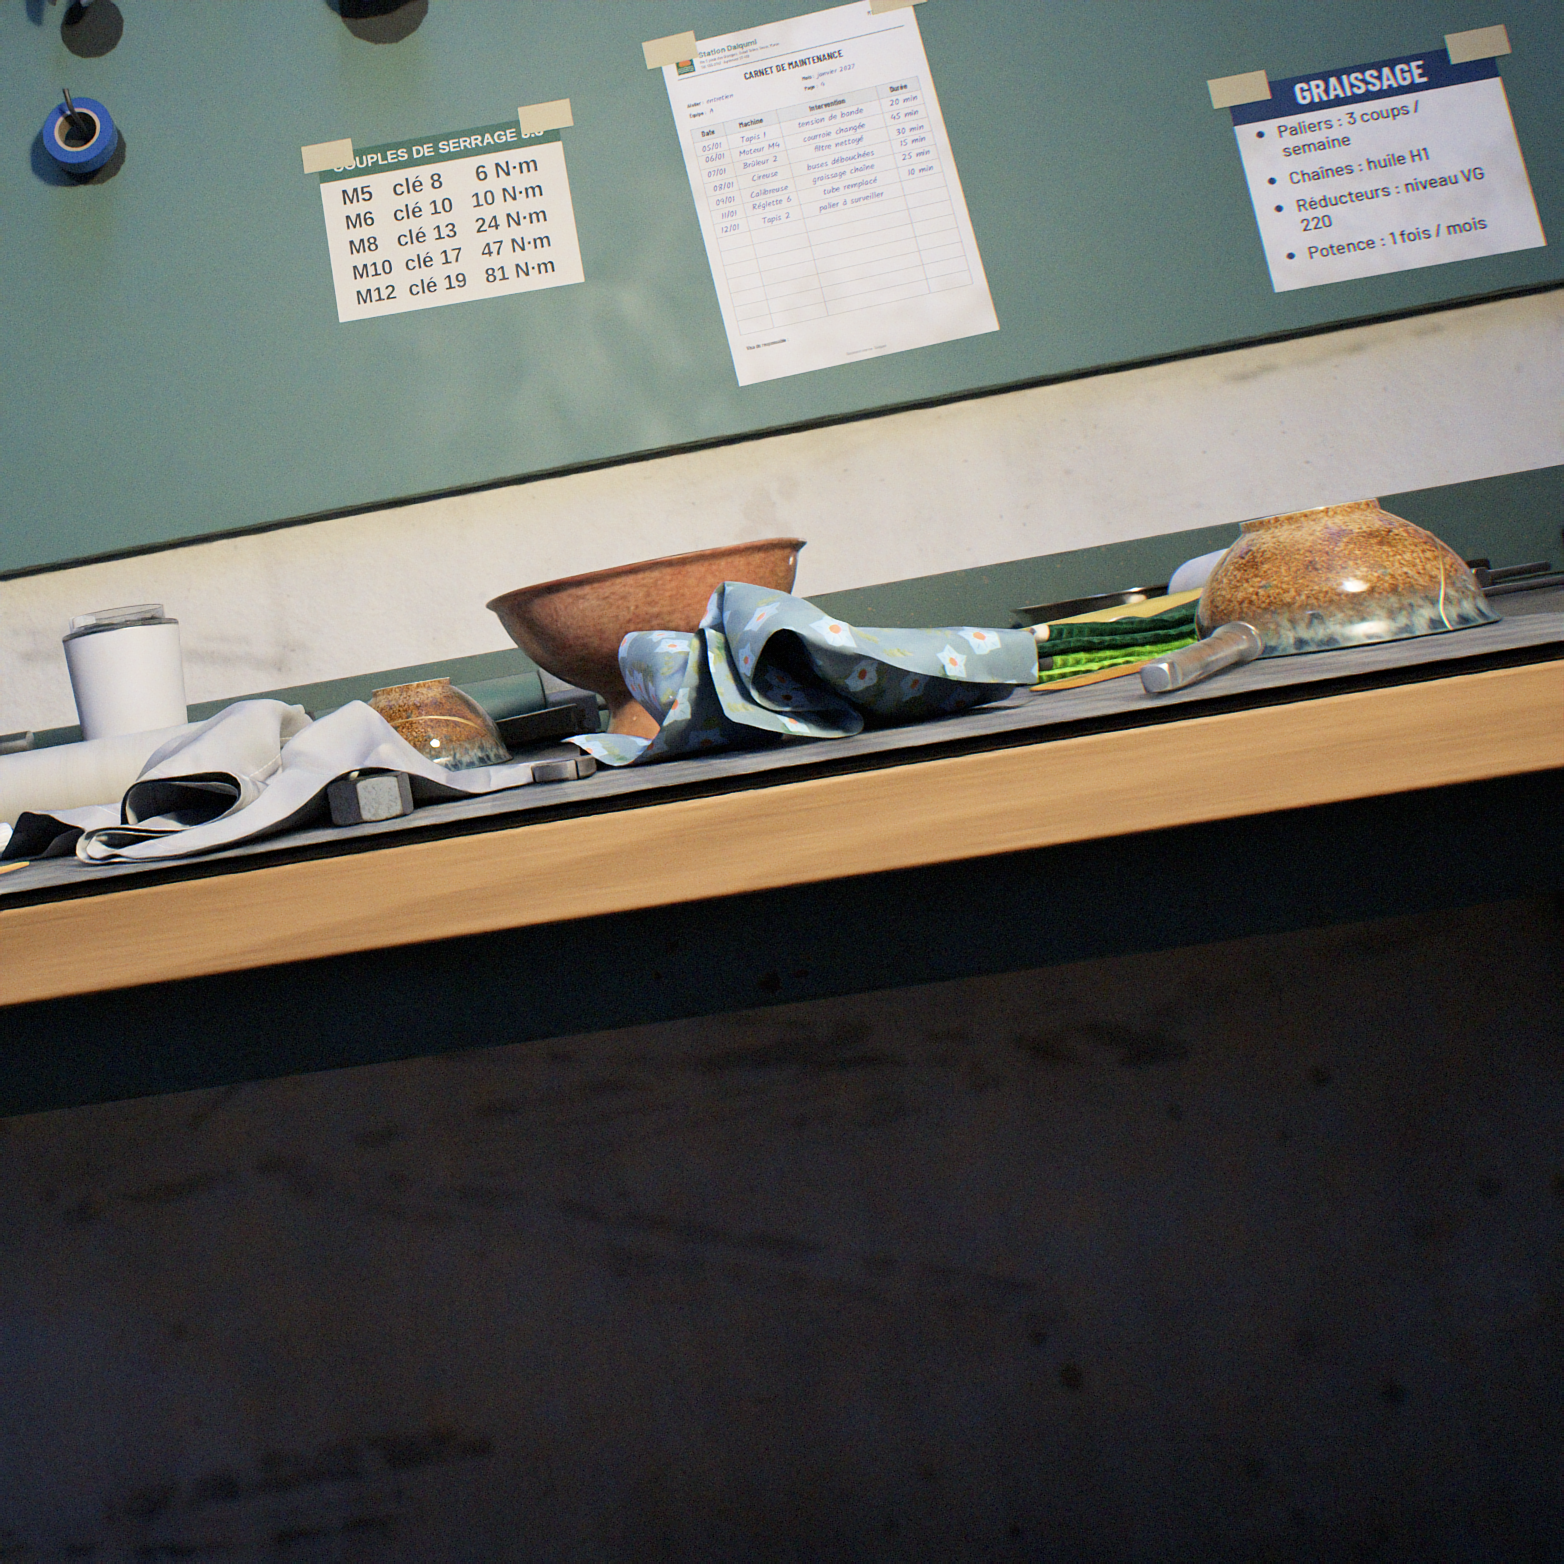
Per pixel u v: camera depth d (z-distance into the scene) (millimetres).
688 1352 1230
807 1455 1209
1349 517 695
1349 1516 1153
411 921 566
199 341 1363
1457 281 1223
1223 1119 1196
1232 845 580
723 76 1324
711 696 670
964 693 666
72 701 1363
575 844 561
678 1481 1220
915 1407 1203
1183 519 1251
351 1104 1289
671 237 1315
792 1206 1232
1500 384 1230
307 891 572
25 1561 1283
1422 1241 1167
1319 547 688
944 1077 1228
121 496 1356
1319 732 530
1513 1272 1156
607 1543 1222
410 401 1330
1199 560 1027
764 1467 1213
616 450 1300
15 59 1419
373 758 744
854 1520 1199
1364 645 670
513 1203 1262
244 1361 1277
